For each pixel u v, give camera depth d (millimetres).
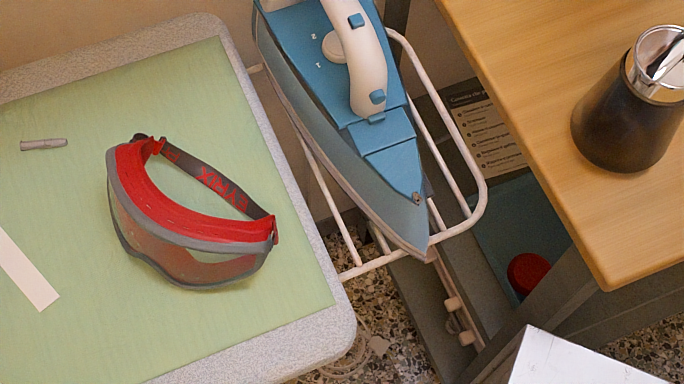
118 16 817
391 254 724
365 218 731
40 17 774
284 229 701
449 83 1263
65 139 723
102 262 684
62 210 703
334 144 706
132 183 639
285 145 1221
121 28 835
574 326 1061
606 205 674
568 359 734
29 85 755
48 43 811
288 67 720
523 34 744
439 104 784
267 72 784
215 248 620
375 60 642
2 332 658
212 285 663
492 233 1109
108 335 658
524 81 722
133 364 649
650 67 572
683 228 667
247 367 651
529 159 701
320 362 661
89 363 649
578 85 722
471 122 1184
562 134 701
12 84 755
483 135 1176
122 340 657
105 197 709
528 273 1082
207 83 760
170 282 665
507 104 713
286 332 664
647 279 1091
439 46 1144
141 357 652
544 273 1082
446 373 1400
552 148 695
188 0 838
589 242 660
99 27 820
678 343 1566
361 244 1634
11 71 763
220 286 662
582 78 725
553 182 682
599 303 1075
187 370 649
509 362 758
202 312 668
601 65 731
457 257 1097
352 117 691
